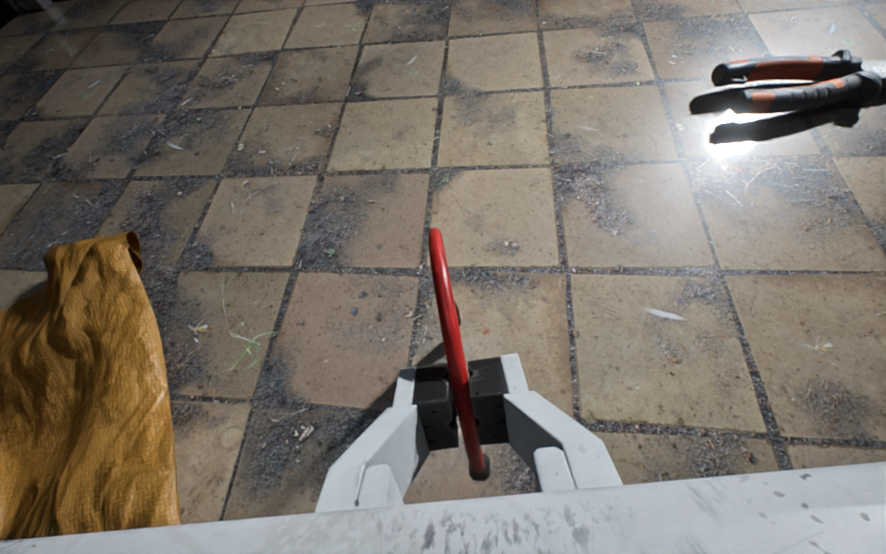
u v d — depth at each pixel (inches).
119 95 18.45
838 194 11.02
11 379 10.57
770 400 8.63
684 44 15.20
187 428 9.94
